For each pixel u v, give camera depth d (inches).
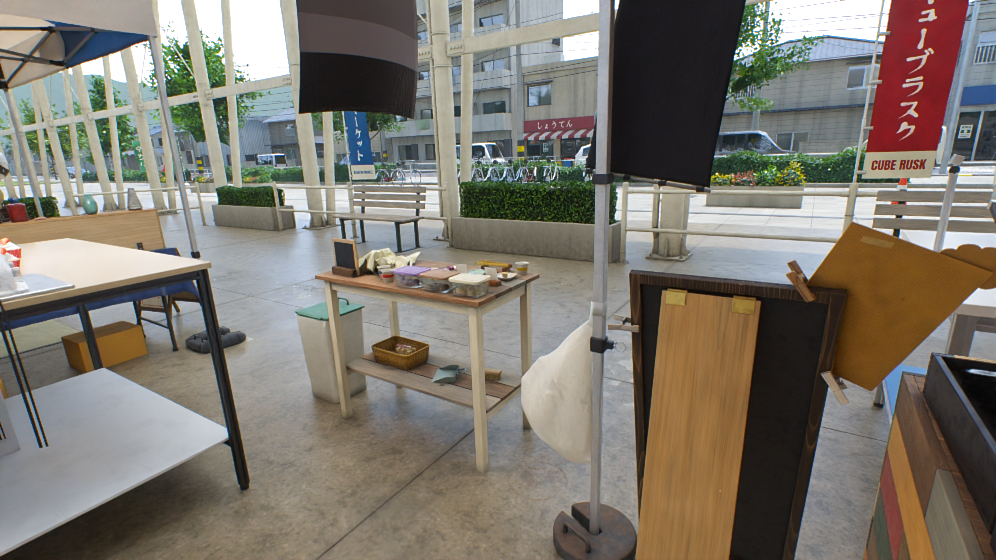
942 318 32.73
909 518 30.49
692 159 44.72
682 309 40.36
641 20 44.23
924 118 146.61
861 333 35.80
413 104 25.78
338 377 89.51
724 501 39.74
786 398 41.11
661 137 45.84
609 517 61.83
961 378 31.78
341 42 20.54
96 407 80.73
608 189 48.58
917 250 31.63
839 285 35.01
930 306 32.75
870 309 34.72
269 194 338.26
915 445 31.45
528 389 60.46
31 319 101.11
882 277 33.38
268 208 337.75
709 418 39.88
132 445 69.35
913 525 29.45
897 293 33.38
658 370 41.78
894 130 150.34
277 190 343.70
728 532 39.76
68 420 76.89
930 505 26.95
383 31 21.83
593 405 55.04
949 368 33.04
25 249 79.50
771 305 37.99
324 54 20.27
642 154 47.13
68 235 105.58
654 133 46.07
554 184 221.62
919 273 32.18
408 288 73.62
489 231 238.70
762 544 50.31
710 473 40.16
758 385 41.86
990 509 22.32
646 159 47.02
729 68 41.38
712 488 40.16
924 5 140.61
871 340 35.68
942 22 138.64
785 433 42.75
